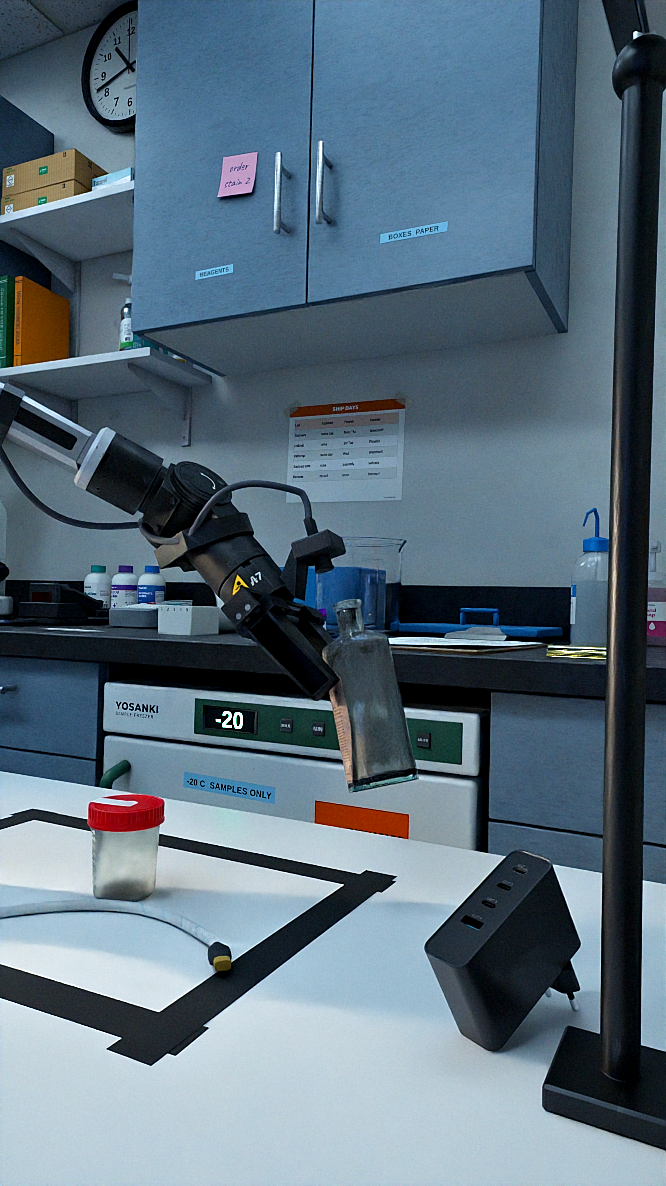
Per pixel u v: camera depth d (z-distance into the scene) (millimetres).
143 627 1503
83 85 2027
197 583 1857
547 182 1312
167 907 587
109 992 460
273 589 656
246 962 500
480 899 430
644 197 371
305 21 1420
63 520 709
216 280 1494
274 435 1803
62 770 1225
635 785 368
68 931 542
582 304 1507
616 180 1485
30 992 458
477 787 938
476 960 396
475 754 933
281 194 1435
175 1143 335
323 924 562
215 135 1502
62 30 2089
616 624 372
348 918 575
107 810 589
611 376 1481
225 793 1086
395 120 1339
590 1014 450
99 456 666
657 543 1278
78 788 946
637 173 372
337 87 1389
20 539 2151
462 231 1283
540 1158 332
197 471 710
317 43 1408
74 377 1846
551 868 431
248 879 650
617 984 368
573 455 1508
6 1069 384
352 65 1377
